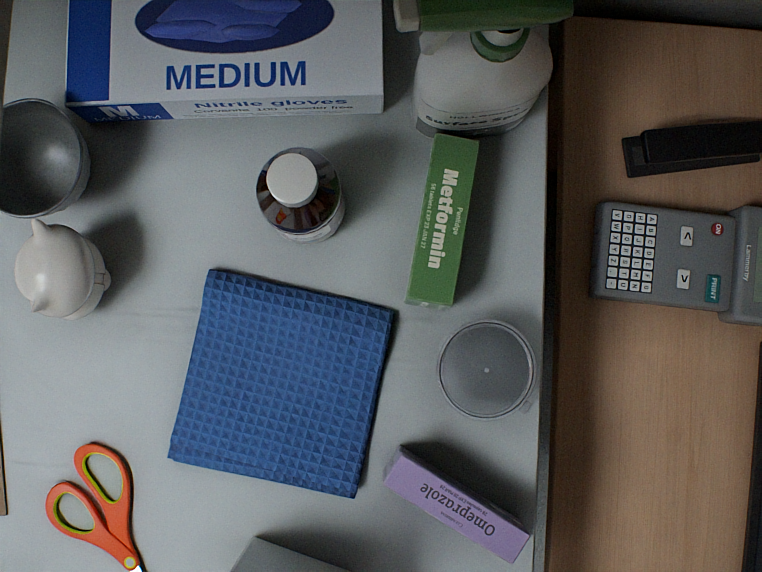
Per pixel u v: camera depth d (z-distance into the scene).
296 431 0.706
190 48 0.668
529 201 0.722
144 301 0.720
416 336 0.719
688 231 0.842
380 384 0.717
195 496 0.715
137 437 0.717
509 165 0.723
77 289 0.639
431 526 0.714
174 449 0.714
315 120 0.724
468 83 0.571
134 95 0.667
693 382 0.876
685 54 0.887
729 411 0.875
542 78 0.590
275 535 0.714
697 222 0.845
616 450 0.874
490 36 0.511
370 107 0.702
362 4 0.668
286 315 0.699
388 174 0.723
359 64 0.667
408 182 0.722
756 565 0.860
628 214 0.844
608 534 0.872
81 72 0.667
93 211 0.722
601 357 0.877
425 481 0.656
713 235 0.844
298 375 0.709
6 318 0.720
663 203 0.882
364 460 0.707
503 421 0.716
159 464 0.716
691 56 0.887
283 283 0.720
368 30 0.668
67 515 0.715
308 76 0.667
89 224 0.722
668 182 0.883
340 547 0.713
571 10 0.487
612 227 0.844
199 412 0.705
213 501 0.715
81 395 0.718
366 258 0.721
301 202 0.592
